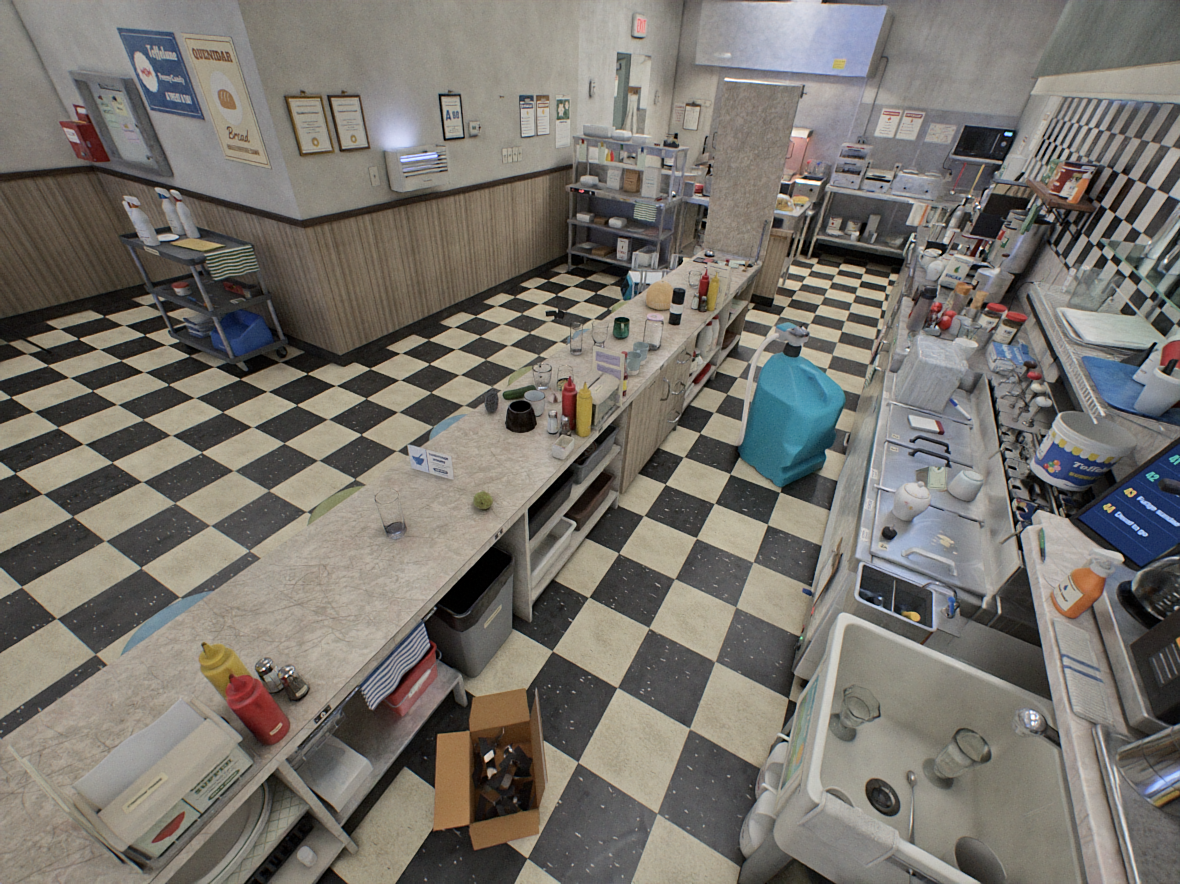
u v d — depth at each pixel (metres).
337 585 1.369
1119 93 2.034
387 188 3.579
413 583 1.389
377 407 3.371
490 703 1.684
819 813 1.005
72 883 0.863
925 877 0.952
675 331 2.829
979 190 5.994
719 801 1.674
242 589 1.340
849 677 1.439
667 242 5.497
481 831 1.417
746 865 1.481
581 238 5.971
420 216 3.911
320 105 2.990
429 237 4.060
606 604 2.256
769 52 5.486
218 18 2.606
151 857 0.880
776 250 4.956
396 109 3.435
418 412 3.354
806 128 6.485
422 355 3.981
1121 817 0.753
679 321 2.885
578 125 5.327
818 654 1.819
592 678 1.981
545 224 5.399
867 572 1.505
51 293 4.014
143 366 3.595
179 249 3.235
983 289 2.958
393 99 3.391
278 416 3.222
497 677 1.961
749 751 1.804
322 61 2.925
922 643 1.467
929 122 5.892
